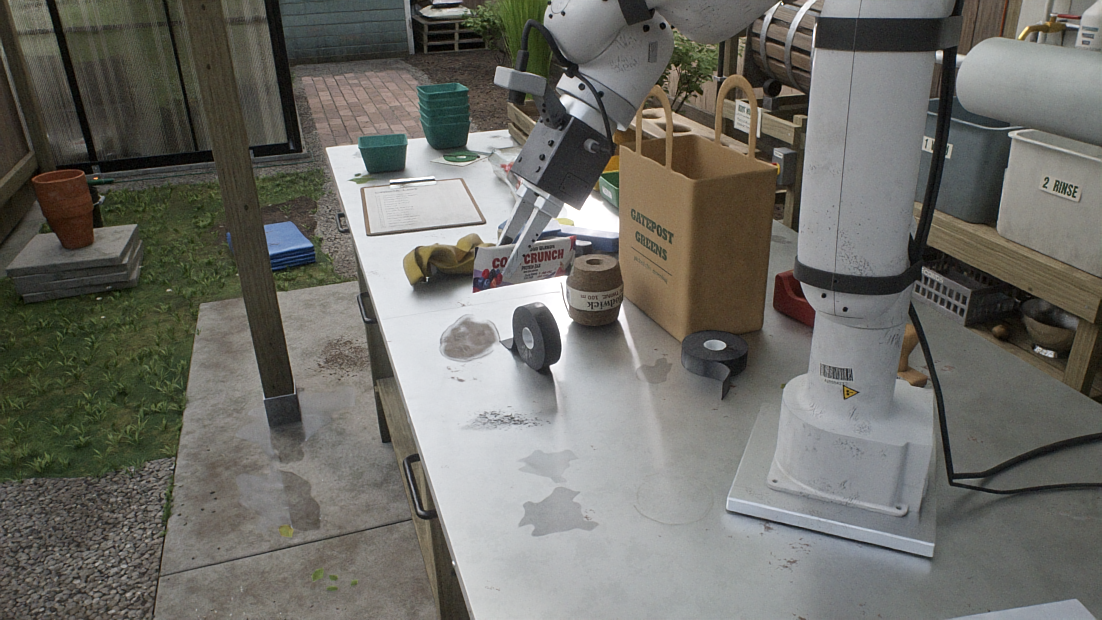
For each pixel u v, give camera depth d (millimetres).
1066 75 855
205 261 3819
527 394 999
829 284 614
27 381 2802
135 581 1954
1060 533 754
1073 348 2216
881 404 757
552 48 717
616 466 864
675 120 1726
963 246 2502
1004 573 710
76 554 2043
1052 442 884
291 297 3438
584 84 734
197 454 2423
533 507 806
